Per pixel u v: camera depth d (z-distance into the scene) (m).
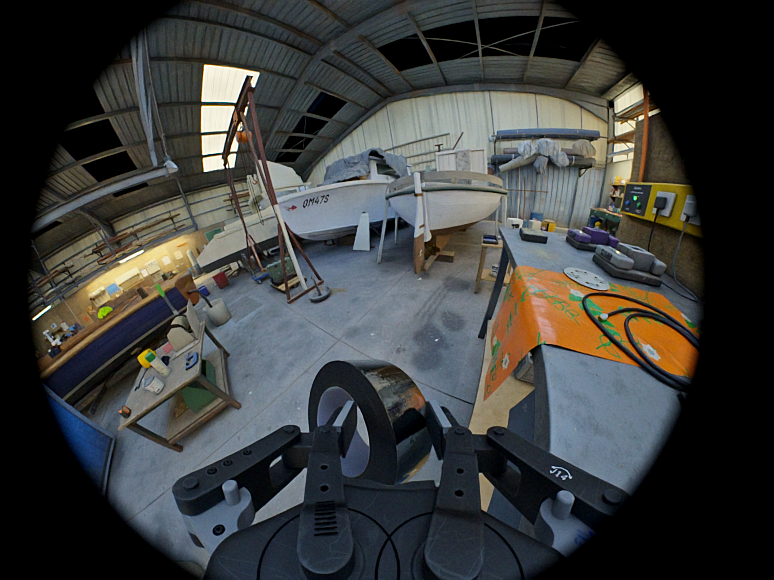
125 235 2.953
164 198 4.137
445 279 2.001
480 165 1.705
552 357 0.131
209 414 0.669
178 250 5.331
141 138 1.478
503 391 0.559
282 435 0.054
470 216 1.753
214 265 3.407
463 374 0.892
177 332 0.761
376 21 1.116
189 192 5.213
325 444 0.052
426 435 0.084
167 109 1.430
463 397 0.762
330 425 0.067
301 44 1.699
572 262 0.295
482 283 1.750
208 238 6.488
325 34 1.536
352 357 1.211
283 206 2.822
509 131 2.829
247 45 1.201
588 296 0.174
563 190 2.984
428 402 0.090
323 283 2.528
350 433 0.078
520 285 0.287
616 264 0.174
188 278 1.953
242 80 2.040
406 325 1.424
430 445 0.084
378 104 4.979
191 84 1.325
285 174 4.322
